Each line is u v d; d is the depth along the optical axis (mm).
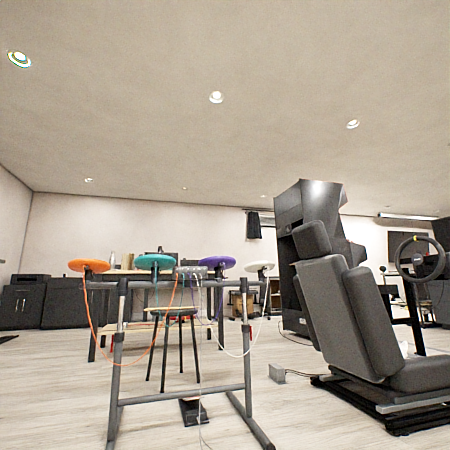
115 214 4800
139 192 4653
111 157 3387
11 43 1794
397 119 2716
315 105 2478
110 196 4830
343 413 1140
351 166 3782
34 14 1608
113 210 4809
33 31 1714
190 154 3349
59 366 1897
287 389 1411
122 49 1856
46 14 1609
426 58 1983
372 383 1162
